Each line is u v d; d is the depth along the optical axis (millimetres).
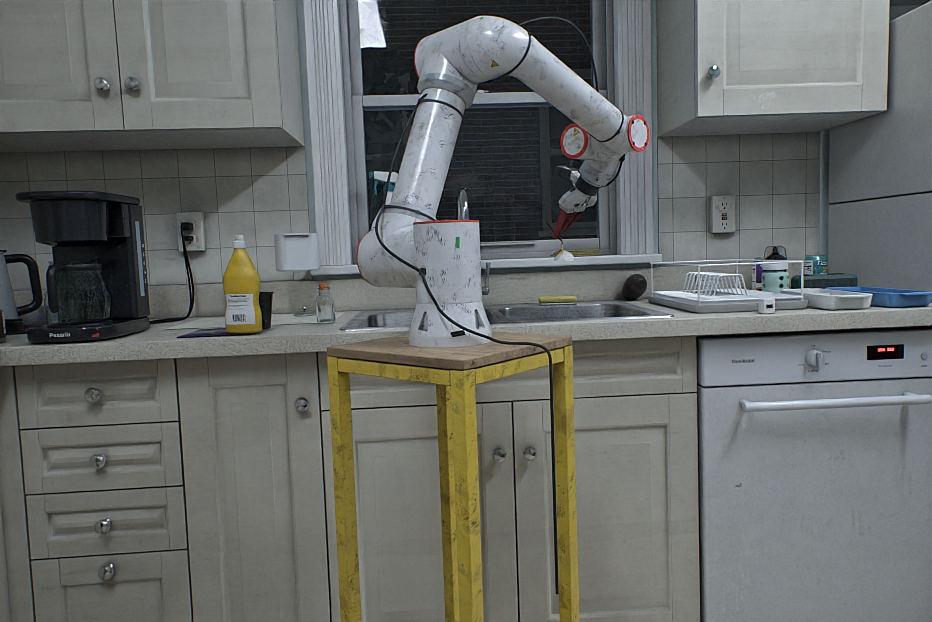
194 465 1618
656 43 2182
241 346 1548
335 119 2128
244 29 1792
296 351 1556
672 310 1814
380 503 1653
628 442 1680
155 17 1776
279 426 1628
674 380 1672
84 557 1620
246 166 2128
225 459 1627
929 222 1781
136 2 1765
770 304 1644
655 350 1664
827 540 1713
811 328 1625
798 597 1721
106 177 2105
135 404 1601
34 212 1544
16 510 1601
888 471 1709
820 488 1702
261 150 2126
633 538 1699
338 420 1220
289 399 1619
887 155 1931
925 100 1781
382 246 1216
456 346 1165
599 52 2271
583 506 1685
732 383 1663
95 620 1634
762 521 1699
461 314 1175
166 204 2122
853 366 1678
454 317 1171
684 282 2228
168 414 1605
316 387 1621
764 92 1881
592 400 1664
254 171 2130
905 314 1636
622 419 1672
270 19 1788
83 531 1621
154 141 1965
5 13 1750
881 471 1708
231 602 1657
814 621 1728
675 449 1686
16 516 1602
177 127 1795
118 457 1607
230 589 1654
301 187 2143
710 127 2060
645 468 1687
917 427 1704
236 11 1787
